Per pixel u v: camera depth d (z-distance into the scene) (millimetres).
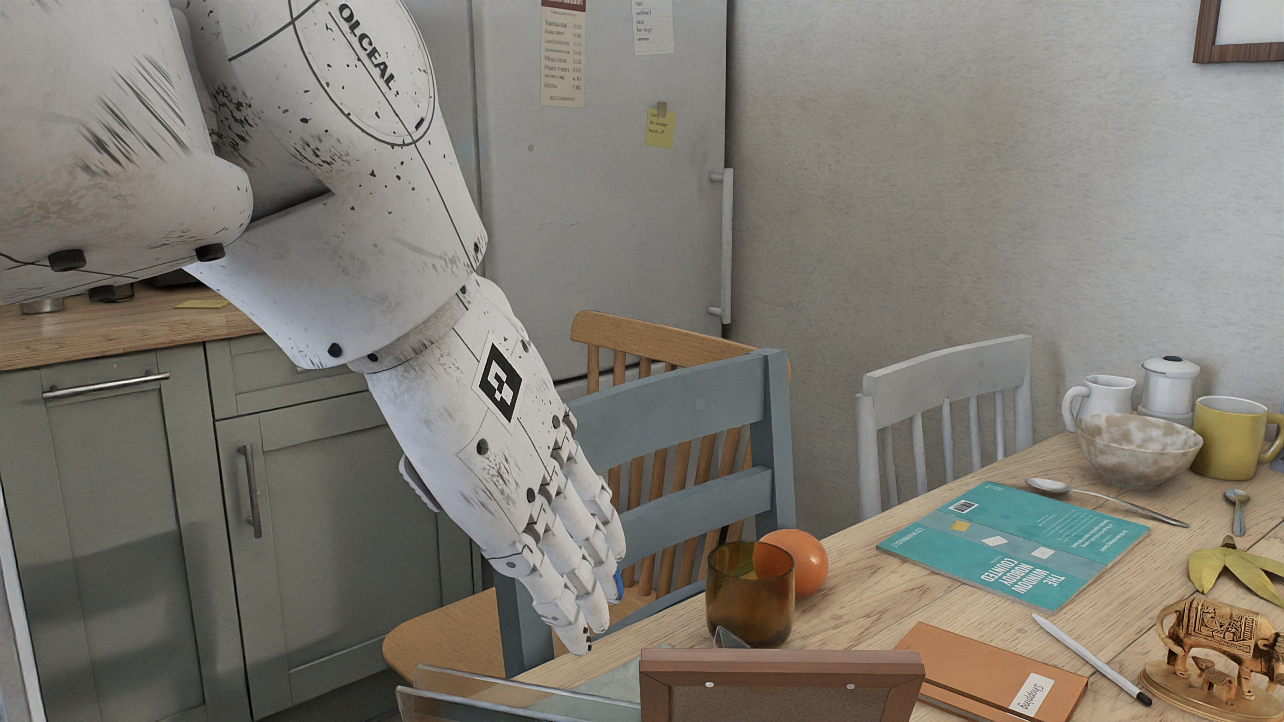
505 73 1691
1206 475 1228
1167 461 1141
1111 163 1488
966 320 1733
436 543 1884
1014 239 1634
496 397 346
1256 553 1020
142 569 1529
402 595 1856
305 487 1683
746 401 1063
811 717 468
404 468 339
